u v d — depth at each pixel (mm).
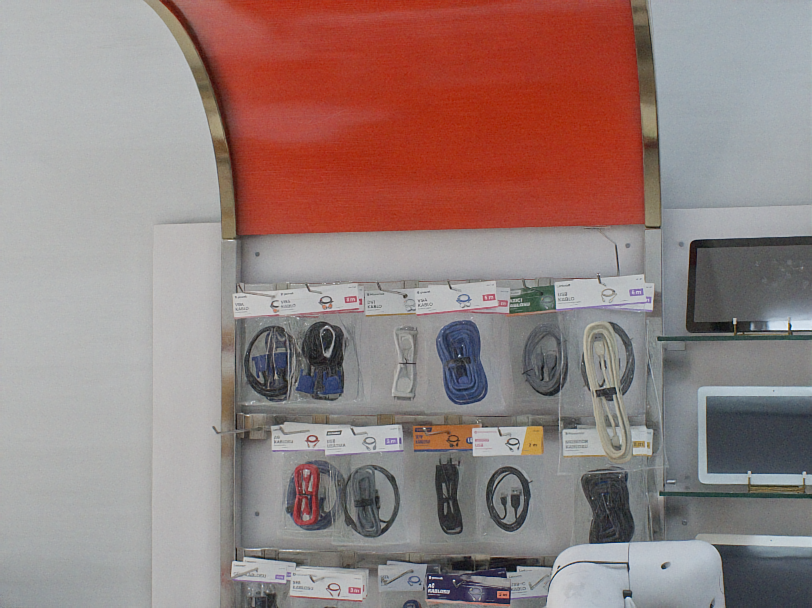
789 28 2491
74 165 2801
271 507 2657
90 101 2798
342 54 2477
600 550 2016
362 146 2588
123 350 2761
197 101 2745
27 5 2838
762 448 2358
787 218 2459
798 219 2455
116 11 2793
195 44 2488
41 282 2807
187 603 2688
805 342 2444
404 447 2602
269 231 2660
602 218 2515
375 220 2612
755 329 2347
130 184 2771
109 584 2748
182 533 2696
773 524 2445
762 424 2376
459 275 2591
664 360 2499
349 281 2614
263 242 2681
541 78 2451
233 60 2524
